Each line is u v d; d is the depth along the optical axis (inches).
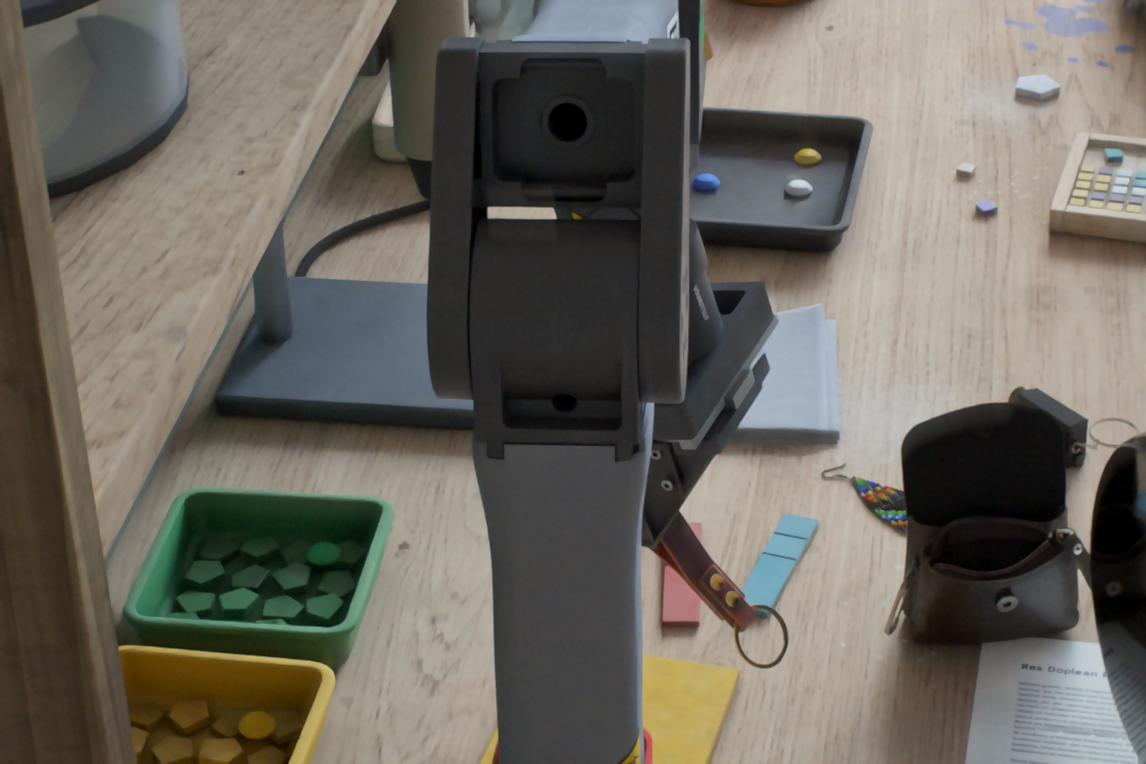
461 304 34.17
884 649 52.71
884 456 58.70
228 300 33.23
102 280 32.79
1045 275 65.43
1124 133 72.03
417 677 52.45
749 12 79.84
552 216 68.98
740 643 53.05
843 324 63.71
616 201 35.33
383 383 61.05
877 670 52.14
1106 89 74.44
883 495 57.24
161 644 52.70
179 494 56.13
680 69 34.32
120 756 29.18
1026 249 66.60
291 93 37.28
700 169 70.65
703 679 51.65
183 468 59.25
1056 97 74.10
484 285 34.15
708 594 49.53
